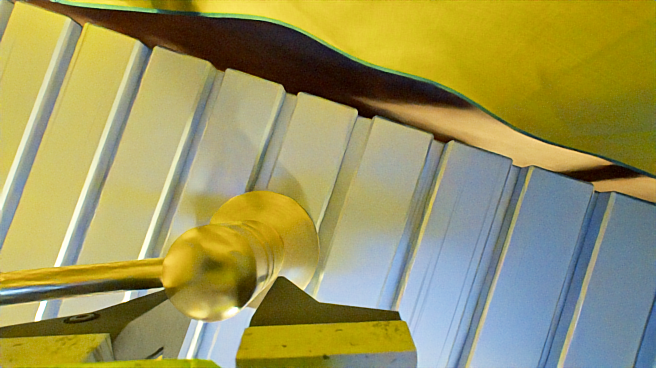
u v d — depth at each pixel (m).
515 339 0.187
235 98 0.201
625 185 0.645
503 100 0.172
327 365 0.079
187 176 0.212
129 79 0.208
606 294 0.186
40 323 0.101
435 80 0.190
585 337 0.186
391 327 0.087
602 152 0.180
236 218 0.188
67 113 0.205
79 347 0.085
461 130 0.642
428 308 0.190
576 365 0.185
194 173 0.200
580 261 0.196
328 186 0.196
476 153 0.193
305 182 0.197
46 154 0.205
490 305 0.189
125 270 0.119
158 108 0.203
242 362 0.079
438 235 0.192
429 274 0.191
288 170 0.197
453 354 0.200
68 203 0.203
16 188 0.211
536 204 0.190
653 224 0.187
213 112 0.201
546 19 0.114
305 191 0.196
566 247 0.188
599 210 0.194
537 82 0.145
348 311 0.099
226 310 0.116
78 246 0.213
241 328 0.194
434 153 0.206
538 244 0.189
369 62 0.193
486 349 0.188
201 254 0.116
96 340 0.087
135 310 0.110
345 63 0.517
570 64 0.126
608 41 0.108
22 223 0.203
